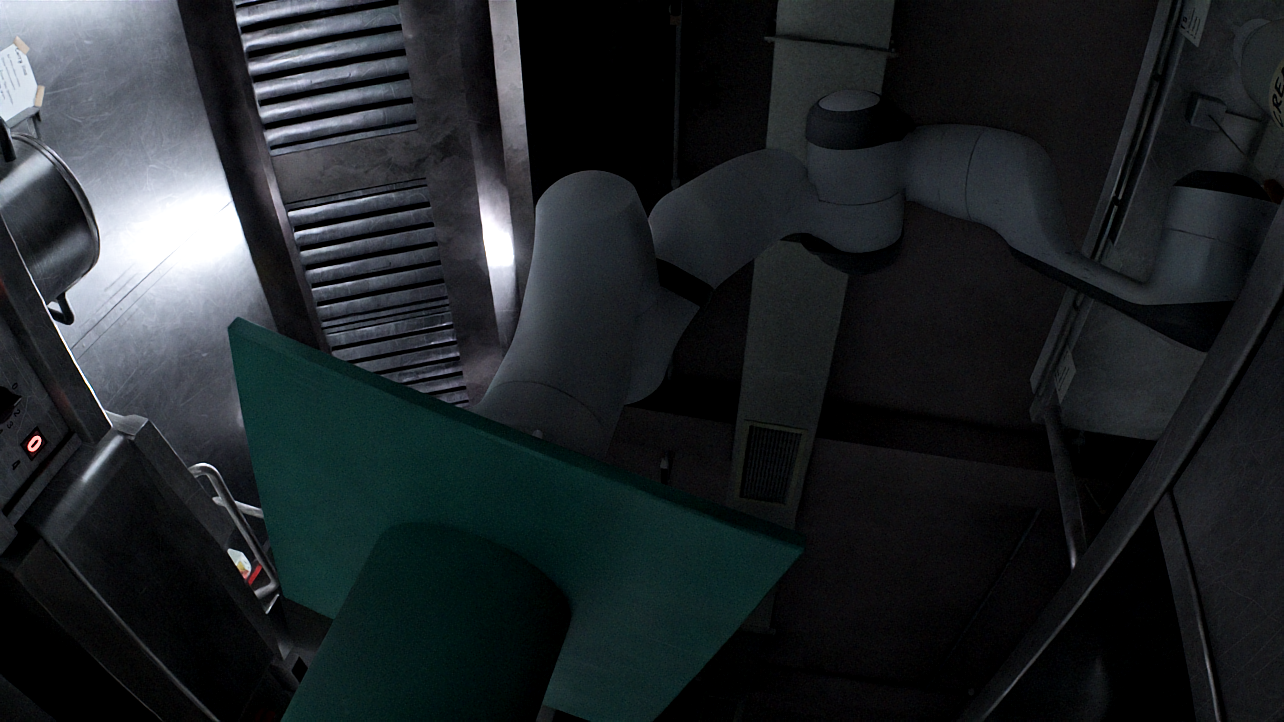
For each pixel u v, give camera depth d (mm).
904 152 797
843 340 3033
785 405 2792
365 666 384
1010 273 2641
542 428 543
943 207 821
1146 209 1014
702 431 3247
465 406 2959
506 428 397
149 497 971
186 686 1063
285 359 395
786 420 2839
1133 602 543
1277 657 291
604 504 404
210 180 1951
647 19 2395
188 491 998
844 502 3650
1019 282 2653
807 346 2593
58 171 819
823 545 3905
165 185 1781
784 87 2036
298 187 2204
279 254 2298
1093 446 3012
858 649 4510
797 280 2434
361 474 448
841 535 3818
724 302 3062
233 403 2204
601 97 2619
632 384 767
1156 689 621
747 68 2423
